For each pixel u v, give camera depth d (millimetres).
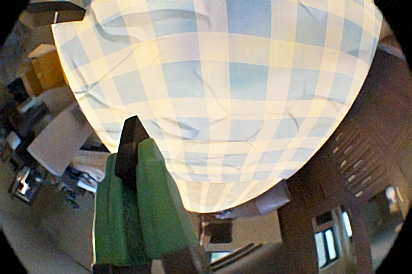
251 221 2070
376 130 457
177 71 99
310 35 59
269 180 234
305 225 1284
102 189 50
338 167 947
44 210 1839
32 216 1240
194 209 439
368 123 556
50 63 549
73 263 1134
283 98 107
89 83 103
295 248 1278
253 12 59
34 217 1307
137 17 63
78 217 2235
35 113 916
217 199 328
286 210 1892
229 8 59
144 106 127
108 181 54
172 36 77
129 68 96
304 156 166
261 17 60
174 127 146
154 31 74
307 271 782
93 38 69
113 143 178
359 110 661
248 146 161
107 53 83
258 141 153
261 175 217
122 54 85
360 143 660
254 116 127
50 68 571
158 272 1724
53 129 758
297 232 1395
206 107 124
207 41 80
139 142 82
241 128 140
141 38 77
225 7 59
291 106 112
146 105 126
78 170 1381
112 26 65
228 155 177
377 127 443
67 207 2323
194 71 99
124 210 50
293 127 131
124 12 58
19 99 634
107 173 59
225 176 223
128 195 62
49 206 2063
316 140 141
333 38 51
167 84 108
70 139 974
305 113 115
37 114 956
